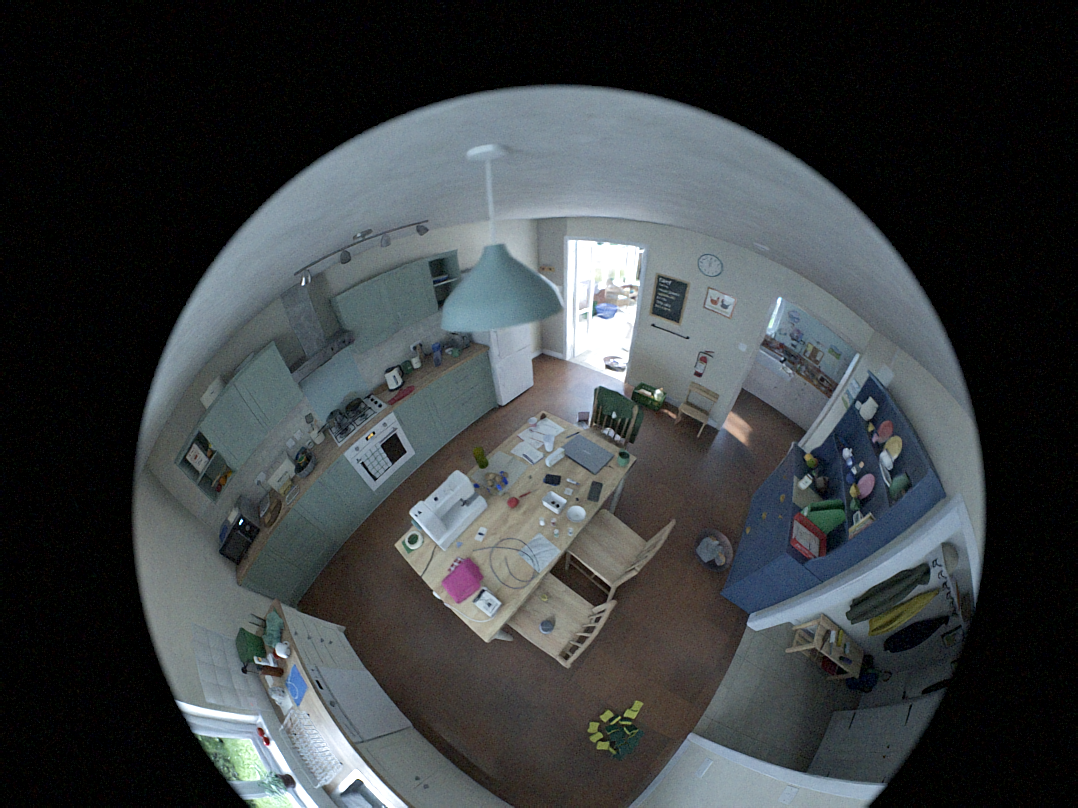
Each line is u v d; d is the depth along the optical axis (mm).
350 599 1960
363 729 903
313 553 1879
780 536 1417
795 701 1356
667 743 1394
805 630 1679
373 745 854
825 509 1191
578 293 2976
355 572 2105
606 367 3797
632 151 151
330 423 1772
